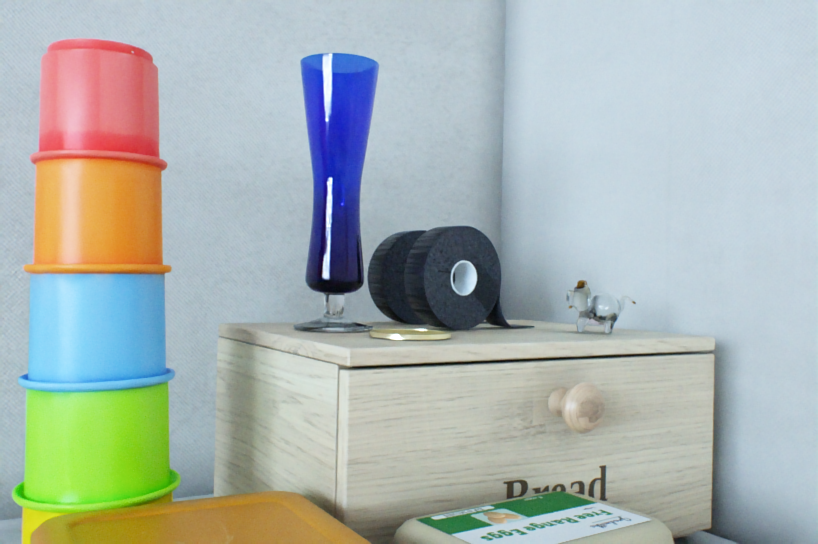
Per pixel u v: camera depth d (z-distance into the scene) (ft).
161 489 1.603
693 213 2.380
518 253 3.061
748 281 2.218
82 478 1.520
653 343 1.986
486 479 1.717
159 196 1.667
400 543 1.438
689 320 2.382
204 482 2.539
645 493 1.974
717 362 2.296
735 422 2.241
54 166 1.552
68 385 1.508
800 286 2.088
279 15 2.665
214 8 2.550
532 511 1.552
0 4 2.232
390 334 1.765
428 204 2.978
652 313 2.501
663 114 2.484
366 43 2.838
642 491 1.968
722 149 2.300
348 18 2.800
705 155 2.349
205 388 2.540
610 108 2.675
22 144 2.262
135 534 1.338
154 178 1.642
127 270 1.557
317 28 2.738
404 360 1.609
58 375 1.530
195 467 2.524
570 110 2.838
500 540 1.376
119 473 1.545
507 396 1.746
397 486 1.601
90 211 1.544
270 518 1.442
